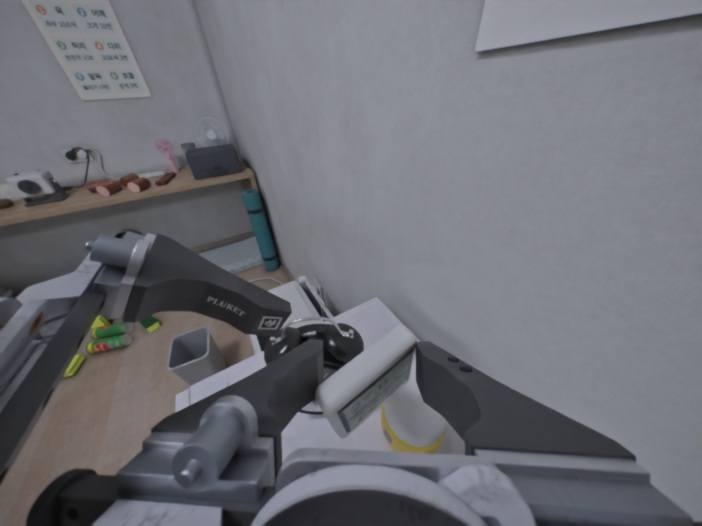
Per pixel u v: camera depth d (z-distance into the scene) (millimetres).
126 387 1135
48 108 1309
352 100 413
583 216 198
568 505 54
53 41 1213
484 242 284
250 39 764
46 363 76
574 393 253
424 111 296
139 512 59
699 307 162
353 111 421
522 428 73
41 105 1293
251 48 785
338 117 470
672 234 162
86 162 1478
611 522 53
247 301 136
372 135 398
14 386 78
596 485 59
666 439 201
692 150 145
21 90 1240
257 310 138
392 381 150
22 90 1242
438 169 306
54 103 1311
